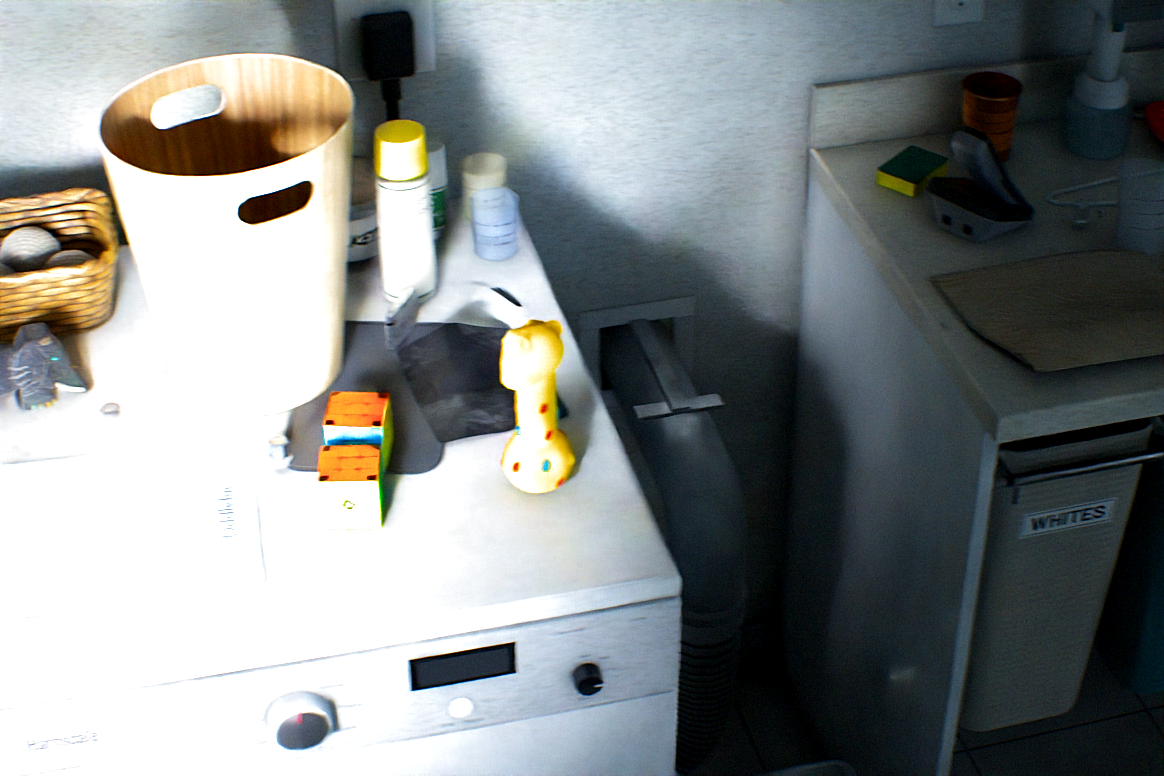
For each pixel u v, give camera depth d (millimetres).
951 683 2458
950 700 2475
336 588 1871
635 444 2893
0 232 2270
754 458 2963
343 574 1887
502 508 1964
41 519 1944
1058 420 2215
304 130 2106
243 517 1948
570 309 2735
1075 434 2708
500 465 2018
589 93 2558
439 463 2019
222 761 1867
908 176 2567
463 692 1893
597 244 2688
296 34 2411
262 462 2023
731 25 2553
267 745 1870
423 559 1904
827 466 2812
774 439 2952
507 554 1909
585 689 1905
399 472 2006
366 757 1915
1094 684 3147
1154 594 2677
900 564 2575
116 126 2022
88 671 1779
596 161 2616
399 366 2152
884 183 2590
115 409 2082
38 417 2085
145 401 2107
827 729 2990
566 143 2590
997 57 2679
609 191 2646
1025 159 2651
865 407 2621
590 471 2010
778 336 2849
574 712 1950
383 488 1971
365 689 1860
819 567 2916
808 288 2778
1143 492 2627
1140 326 2267
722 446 2581
